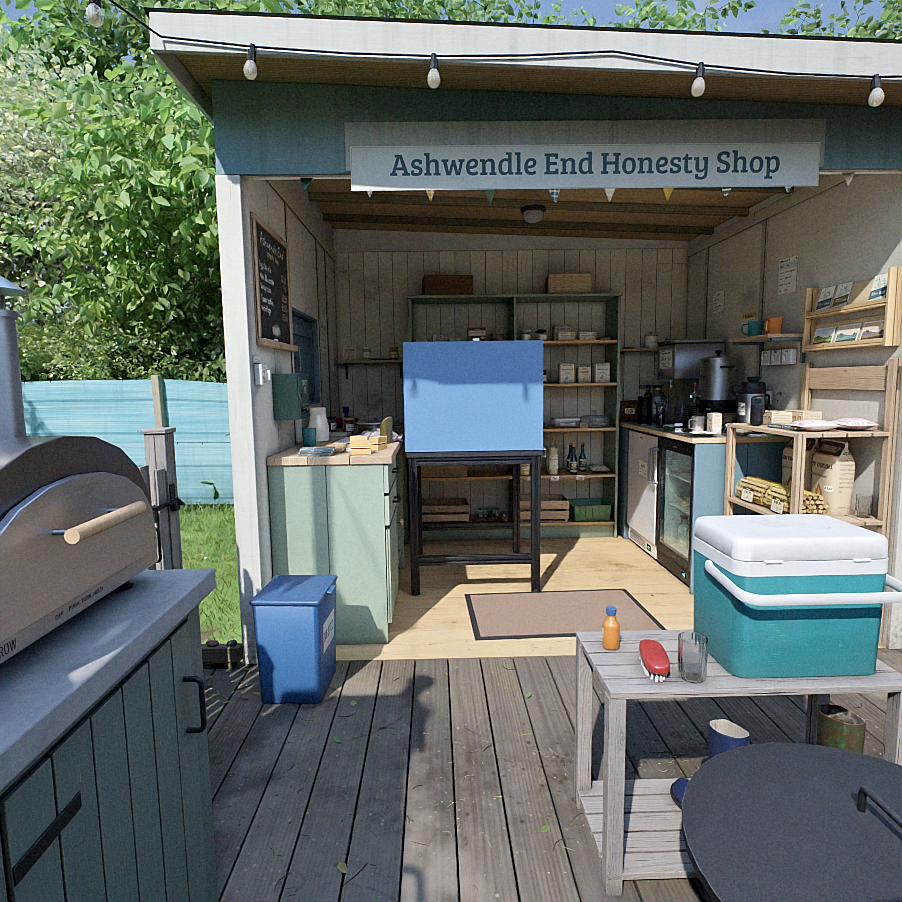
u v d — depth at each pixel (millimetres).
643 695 1317
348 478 2622
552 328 4575
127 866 937
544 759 1872
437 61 1947
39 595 797
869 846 919
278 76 2228
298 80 2254
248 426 2415
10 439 859
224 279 2347
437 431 3198
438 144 2293
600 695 2245
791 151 2321
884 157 2343
